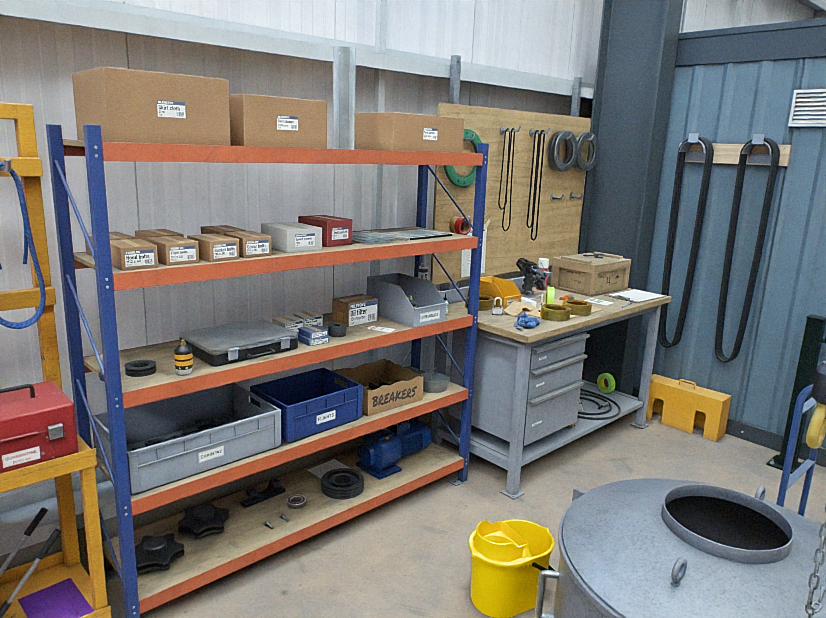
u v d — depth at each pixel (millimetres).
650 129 4072
